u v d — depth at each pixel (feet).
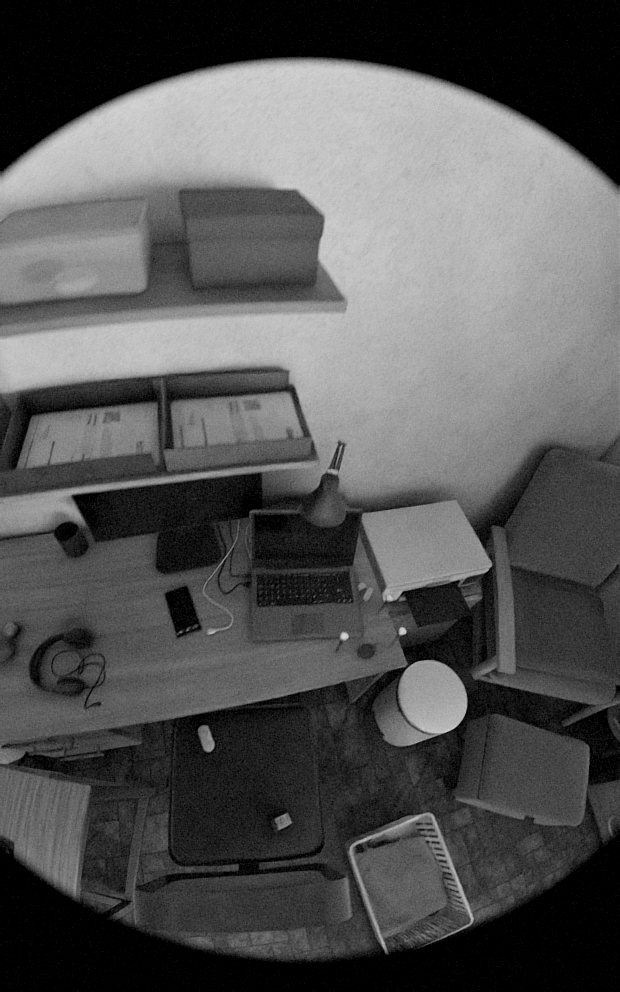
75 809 2.731
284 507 4.681
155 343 2.871
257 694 3.417
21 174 1.765
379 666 3.656
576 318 3.536
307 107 1.891
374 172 2.257
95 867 4.100
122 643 3.566
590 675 4.552
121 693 3.303
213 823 3.362
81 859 2.584
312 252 1.930
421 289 3.004
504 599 4.767
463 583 4.765
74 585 3.855
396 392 3.836
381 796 4.952
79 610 3.707
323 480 3.174
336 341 3.228
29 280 1.876
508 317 3.386
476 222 2.634
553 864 4.402
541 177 2.401
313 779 3.715
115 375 2.994
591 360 4.054
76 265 2.062
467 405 4.218
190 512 3.693
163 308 1.795
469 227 2.658
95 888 3.931
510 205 2.560
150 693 3.331
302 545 3.968
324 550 4.038
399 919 3.811
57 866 2.438
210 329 2.892
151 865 4.224
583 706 5.641
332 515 3.240
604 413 4.924
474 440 4.752
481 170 2.332
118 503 3.362
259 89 1.761
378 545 4.561
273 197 1.934
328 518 3.232
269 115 1.892
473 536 4.760
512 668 4.253
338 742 5.334
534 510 5.107
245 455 2.778
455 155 2.233
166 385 3.084
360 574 4.228
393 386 3.765
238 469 2.806
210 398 3.218
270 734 3.892
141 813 4.246
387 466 4.766
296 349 3.203
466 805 4.923
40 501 3.860
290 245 1.875
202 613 3.816
